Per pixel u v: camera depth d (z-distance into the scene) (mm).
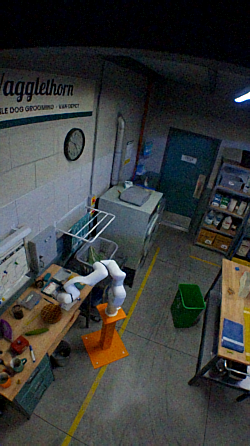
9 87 1041
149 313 2862
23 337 1443
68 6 403
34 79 1178
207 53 365
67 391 1890
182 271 3657
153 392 1986
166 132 3924
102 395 1908
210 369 1977
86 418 1704
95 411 1769
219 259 4065
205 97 3364
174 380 2112
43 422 1616
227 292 2214
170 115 3744
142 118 3473
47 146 1568
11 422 1565
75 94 1618
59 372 2041
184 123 3721
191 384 2054
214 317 2560
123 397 1915
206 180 4064
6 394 1145
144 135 3914
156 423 1728
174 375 2162
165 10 350
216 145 3759
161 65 2165
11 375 1251
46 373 1650
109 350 2334
